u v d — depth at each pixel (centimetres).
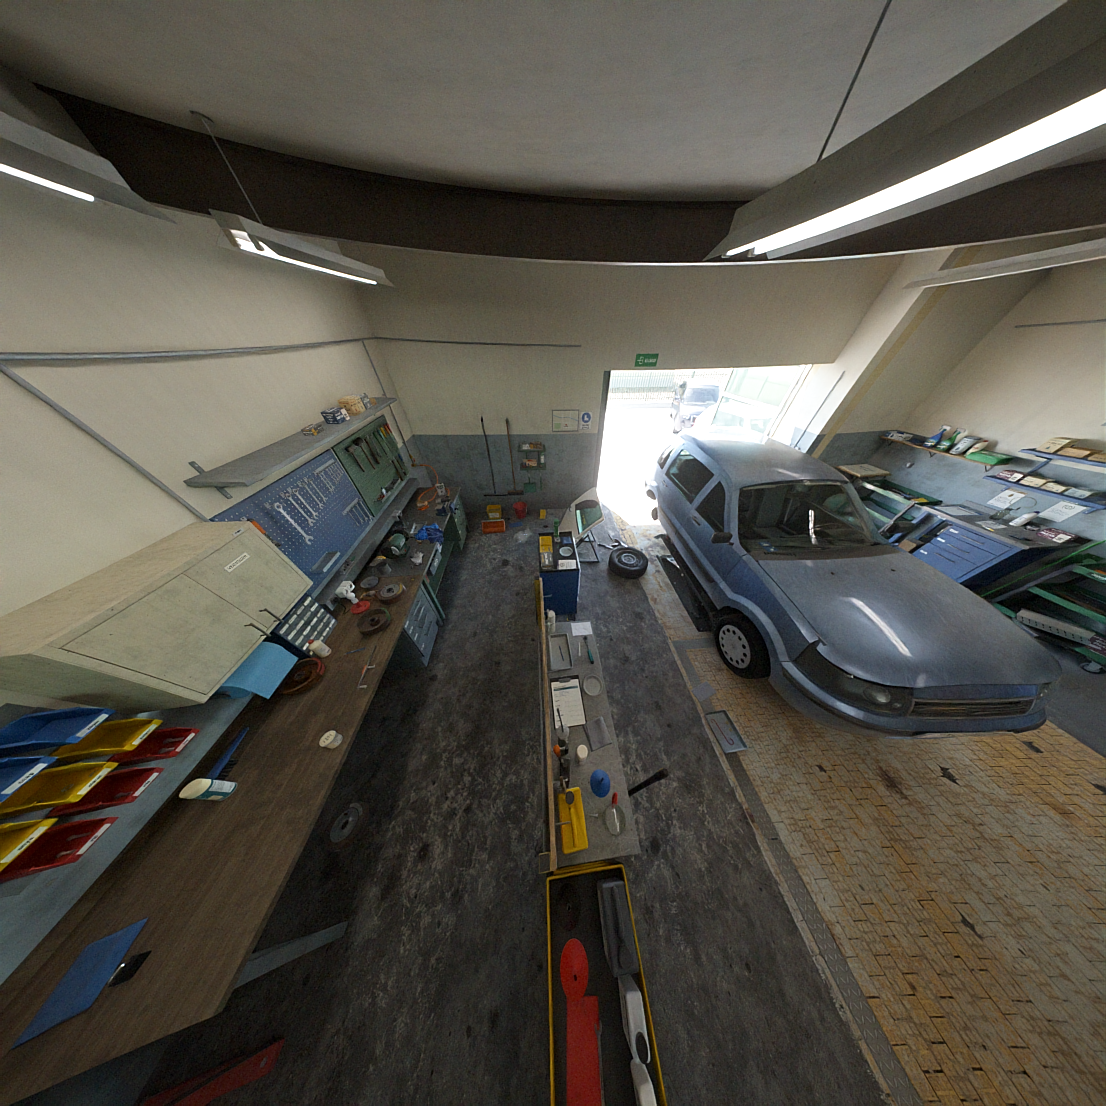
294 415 223.0
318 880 189.3
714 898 185.3
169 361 158.1
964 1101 156.4
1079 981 182.6
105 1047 112.2
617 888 120.7
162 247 164.5
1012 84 44.0
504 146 119.5
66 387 129.0
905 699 184.1
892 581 226.4
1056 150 49.6
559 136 112.0
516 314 343.1
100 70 120.5
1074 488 326.9
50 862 117.4
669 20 74.6
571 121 104.4
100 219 146.9
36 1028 115.9
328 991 164.3
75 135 146.9
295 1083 151.0
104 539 132.2
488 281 322.8
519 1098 146.5
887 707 186.7
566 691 193.7
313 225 163.7
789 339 397.1
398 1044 154.5
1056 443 334.2
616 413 1355.9
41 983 121.7
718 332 380.0
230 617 150.1
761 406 537.7
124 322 146.3
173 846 141.6
